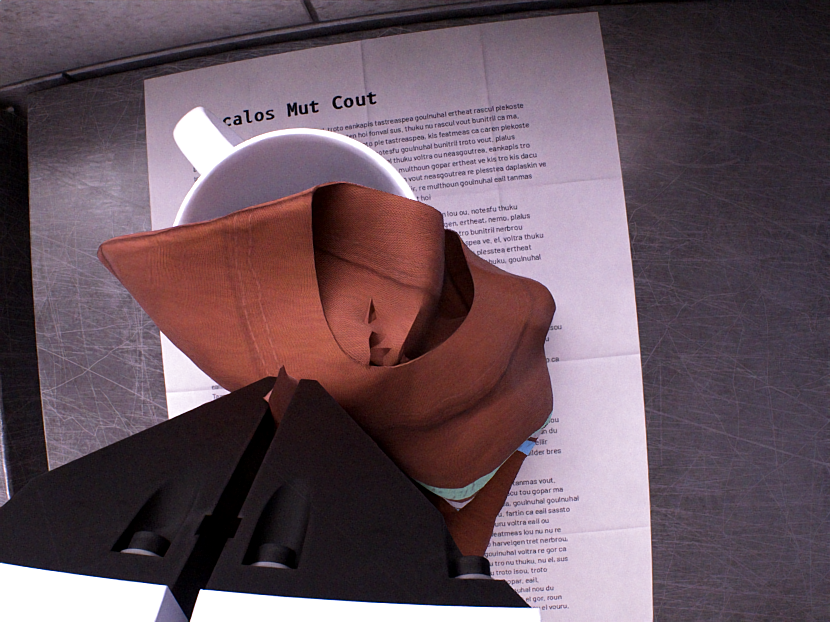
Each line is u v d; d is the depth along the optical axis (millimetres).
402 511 75
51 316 251
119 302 246
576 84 221
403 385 137
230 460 84
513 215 224
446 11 231
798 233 210
